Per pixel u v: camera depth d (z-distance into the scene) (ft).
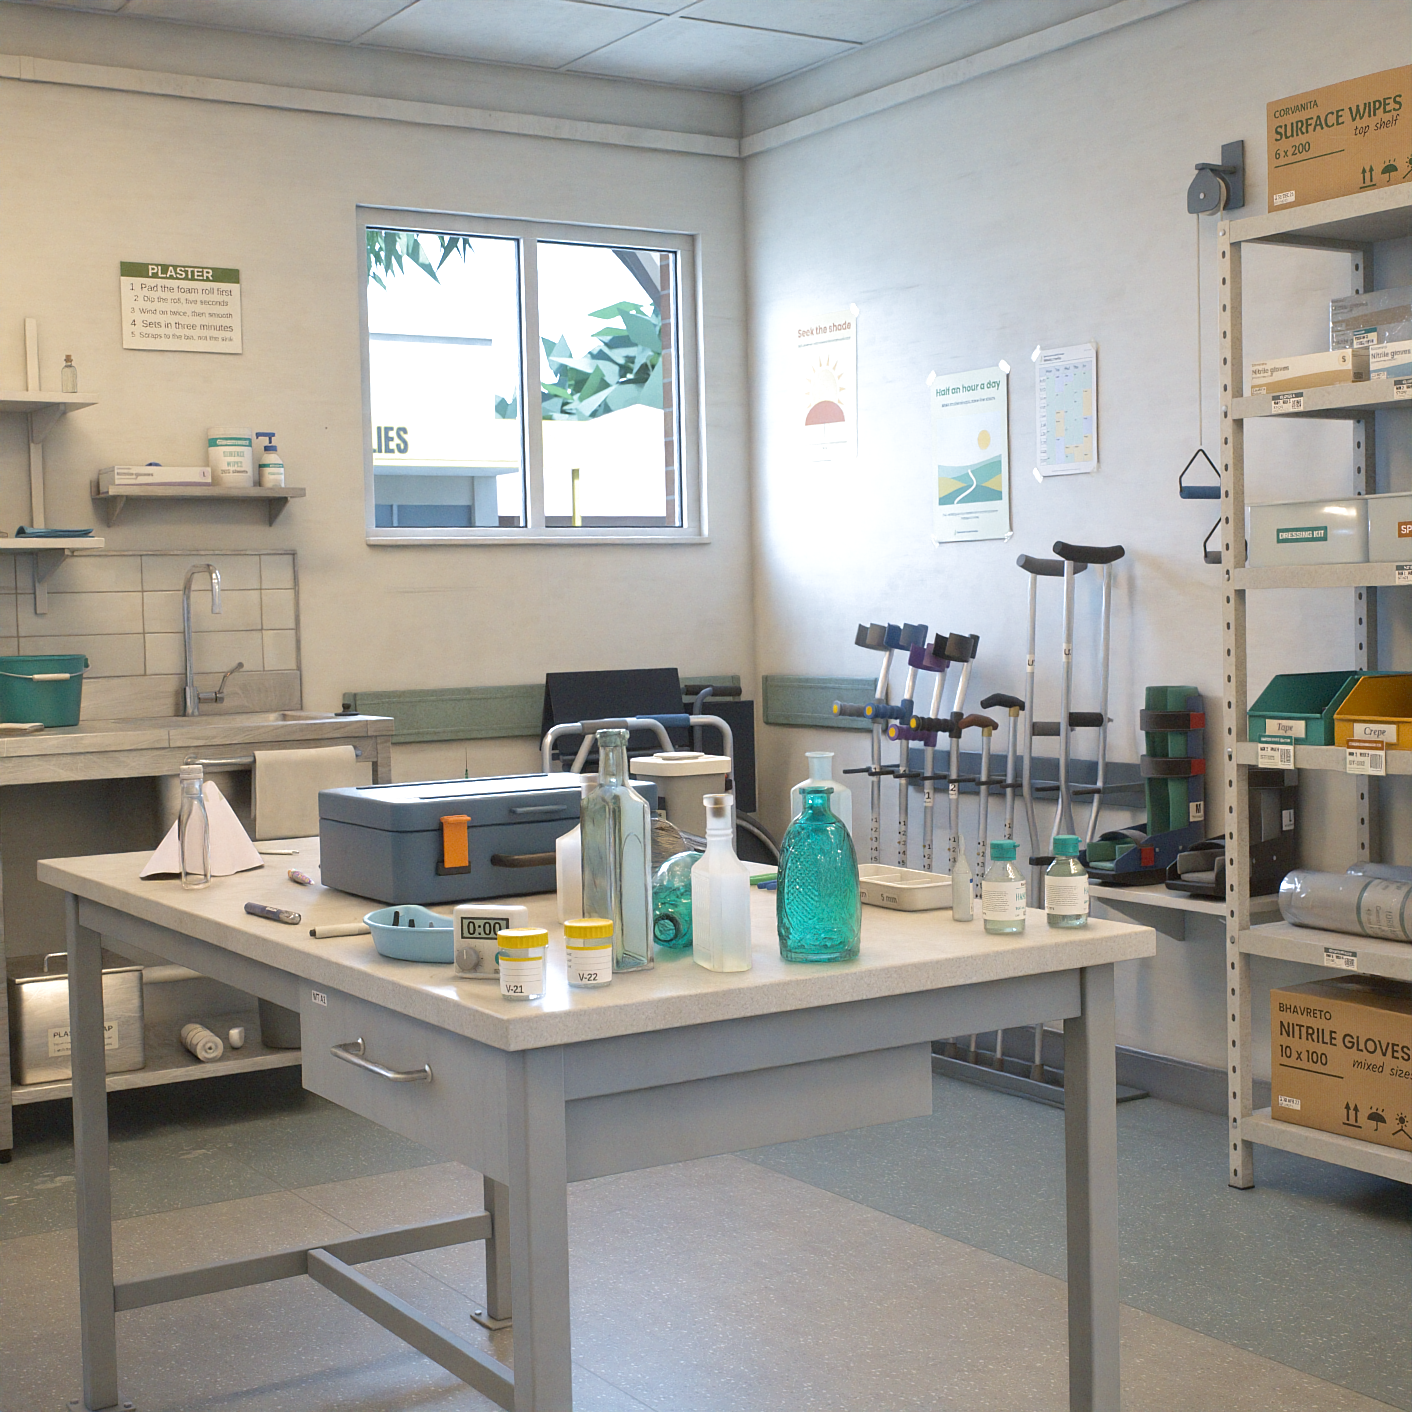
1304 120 12.826
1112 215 15.906
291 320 17.712
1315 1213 12.834
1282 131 12.978
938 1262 12.059
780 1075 6.648
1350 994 13.021
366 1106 7.044
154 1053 15.945
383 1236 10.845
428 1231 10.979
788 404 19.608
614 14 17.241
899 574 18.304
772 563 19.944
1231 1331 10.821
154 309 17.066
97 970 10.001
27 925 16.674
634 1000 6.133
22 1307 11.649
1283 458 14.599
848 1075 6.789
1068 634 15.623
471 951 6.520
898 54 18.000
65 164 16.686
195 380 17.287
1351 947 12.581
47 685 15.789
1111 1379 7.299
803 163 19.239
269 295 17.605
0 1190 14.052
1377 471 13.924
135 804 15.972
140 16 16.908
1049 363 16.545
